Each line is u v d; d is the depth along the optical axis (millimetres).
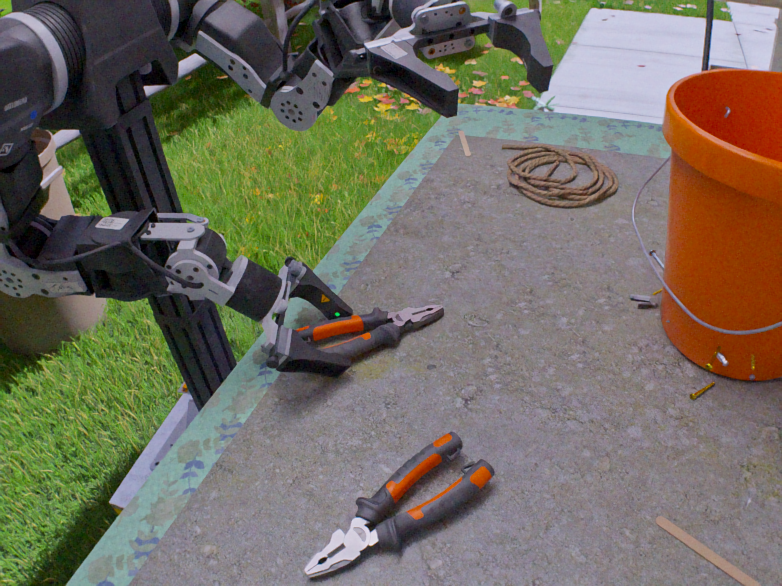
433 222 913
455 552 496
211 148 3053
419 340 712
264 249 2233
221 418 643
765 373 587
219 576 493
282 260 2060
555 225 878
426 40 485
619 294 742
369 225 925
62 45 498
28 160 533
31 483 1484
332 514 537
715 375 619
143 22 587
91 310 1976
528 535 501
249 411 648
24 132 491
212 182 2606
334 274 833
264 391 670
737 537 467
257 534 525
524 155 1063
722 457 536
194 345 813
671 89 559
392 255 855
